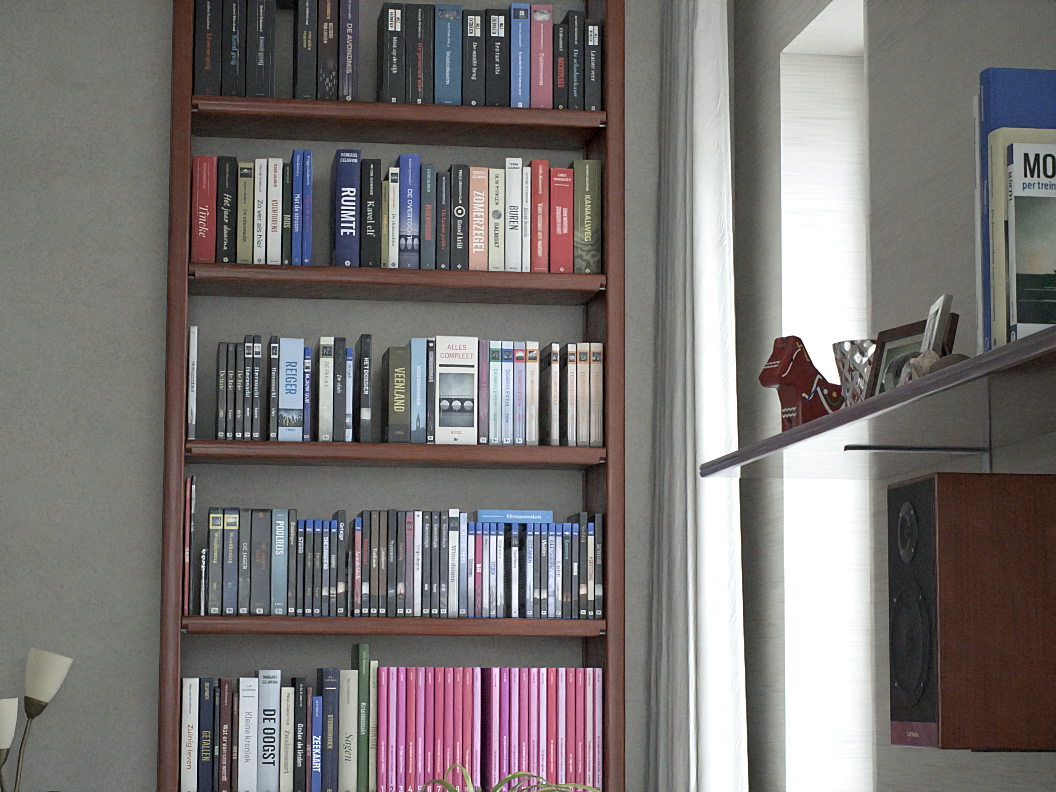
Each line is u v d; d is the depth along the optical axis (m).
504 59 4.624
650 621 4.718
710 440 4.434
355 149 4.798
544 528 4.520
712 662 4.374
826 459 3.539
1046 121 2.638
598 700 4.499
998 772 3.332
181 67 4.492
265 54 4.553
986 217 2.628
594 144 4.745
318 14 4.584
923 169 3.711
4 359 4.651
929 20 3.698
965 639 2.900
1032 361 2.473
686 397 4.457
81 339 4.677
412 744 4.437
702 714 4.356
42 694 4.349
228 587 4.420
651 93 4.901
